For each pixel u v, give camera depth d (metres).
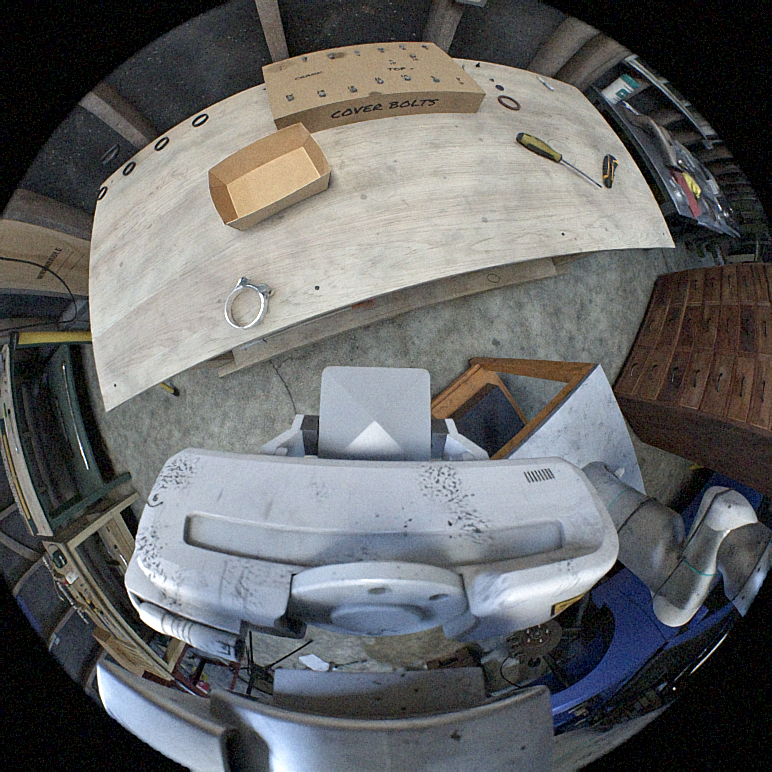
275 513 0.100
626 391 1.184
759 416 0.300
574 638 1.074
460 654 1.483
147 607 0.061
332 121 0.377
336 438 0.161
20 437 0.433
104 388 0.430
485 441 1.065
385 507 0.107
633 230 0.453
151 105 0.243
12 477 0.360
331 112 0.348
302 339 1.013
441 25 0.219
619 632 0.691
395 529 0.099
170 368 0.439
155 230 0.400
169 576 0.068
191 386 1.217
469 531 0.100
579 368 0.547
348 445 0.160
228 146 0.386
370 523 0.101
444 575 0.076
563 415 0.502
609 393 0.505
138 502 1.268
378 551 0.093
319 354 1.238
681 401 0.798
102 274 0.397
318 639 1.447
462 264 0.448
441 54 0.301
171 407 1.221
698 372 0.740
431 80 0.319
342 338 1.236
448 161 0.421
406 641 1.484
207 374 1.216
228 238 0.418
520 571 0.072
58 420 0.936
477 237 0.444
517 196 0.436
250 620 0.072
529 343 1.285
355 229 0.432
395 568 0.072
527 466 0.127
